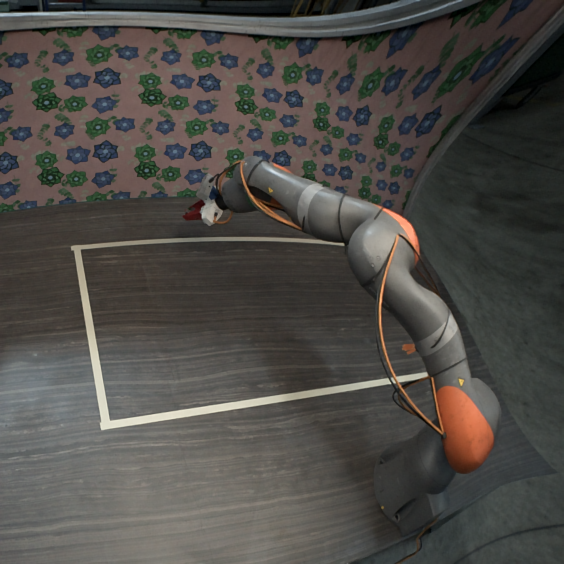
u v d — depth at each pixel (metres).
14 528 0.984
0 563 0.946
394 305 0.724
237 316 1.280
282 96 1.108
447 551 1.689
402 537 0.977
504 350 2.389
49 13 0.809
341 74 1.015
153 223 1.462
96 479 1.044
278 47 0.940
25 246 1.394
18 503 1.011
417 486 0.896
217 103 1.166
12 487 1.028
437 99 1.121
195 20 0.848
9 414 1.113
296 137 1.288
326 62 0.983
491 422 0.639
